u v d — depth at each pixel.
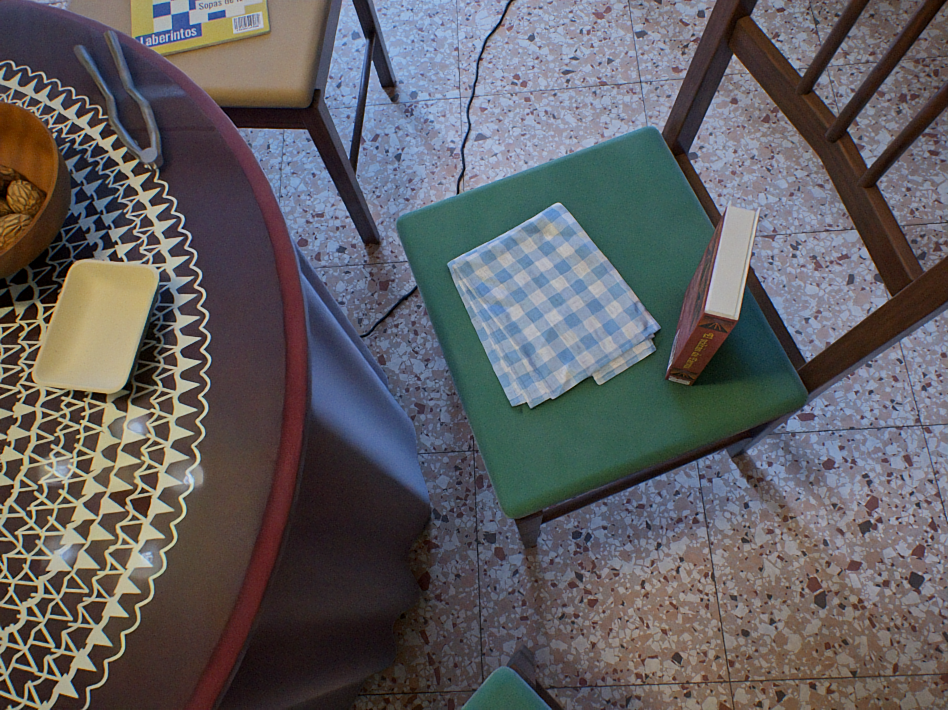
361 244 1.439
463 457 1.272
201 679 0.482
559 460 0.788
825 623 1.133
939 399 1.242
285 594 0.569
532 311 0.845
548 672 1.140
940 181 1.387
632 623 1.156
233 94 1.010
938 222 1.358
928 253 1.337
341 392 0.771
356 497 0.787
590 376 0.816
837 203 1.388
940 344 1.275
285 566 0.579
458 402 1.308
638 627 1.153
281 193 1.497
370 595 0.852
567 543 1.207
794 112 0.724
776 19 1.554
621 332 0.825
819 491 1.204
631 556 1.191
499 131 1.508
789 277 1.342
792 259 1.355
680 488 1.224
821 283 1.333
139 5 1.070
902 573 1.150
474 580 1.198
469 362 0.837
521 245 0.874
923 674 1.099
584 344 0.824
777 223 1.383
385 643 1.095
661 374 0.813
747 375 0.805
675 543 1.193
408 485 1.037
